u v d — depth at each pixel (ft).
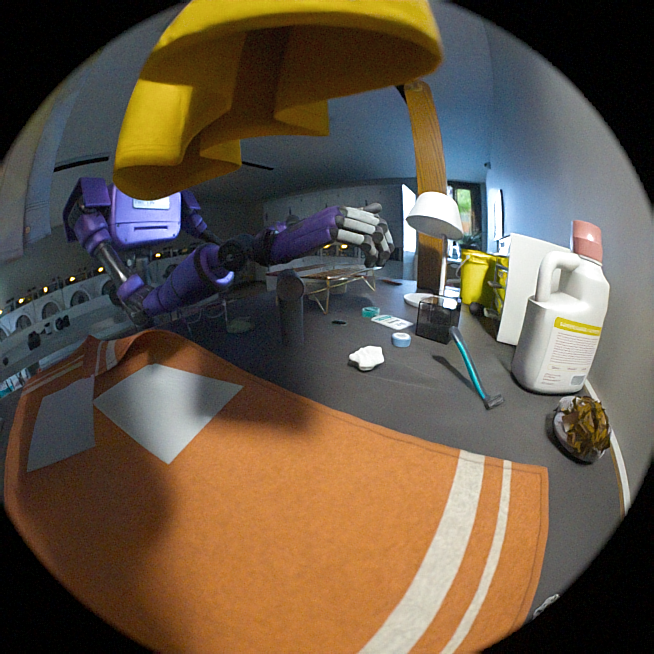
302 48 0.205
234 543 0.375
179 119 0.413
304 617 0.193
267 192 16.131
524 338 0.875
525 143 1.520
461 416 0.790
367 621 0.172
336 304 2.367
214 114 0.291
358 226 1.393
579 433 0.366
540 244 0.972
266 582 0.280
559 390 0.705
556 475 0.362
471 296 2.338
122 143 0.319
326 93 0.255
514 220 3.406
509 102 1.293
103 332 9.802
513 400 0.807
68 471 0.371
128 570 0.181
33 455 0.299
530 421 0.653
